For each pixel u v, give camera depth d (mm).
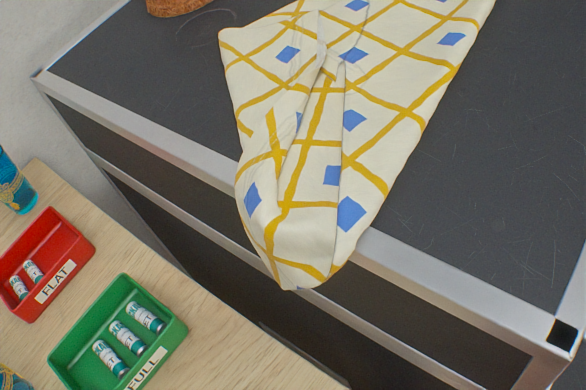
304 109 328
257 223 270
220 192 333
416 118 284
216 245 478
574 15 326
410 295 253
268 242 272
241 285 559
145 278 490
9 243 579
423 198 262
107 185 835
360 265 263
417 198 264
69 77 453
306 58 356
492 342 230
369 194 259
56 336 471
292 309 477
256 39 388
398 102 299
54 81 455
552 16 331
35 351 465
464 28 323
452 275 229
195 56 410
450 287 225
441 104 302
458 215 250
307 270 275
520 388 248
